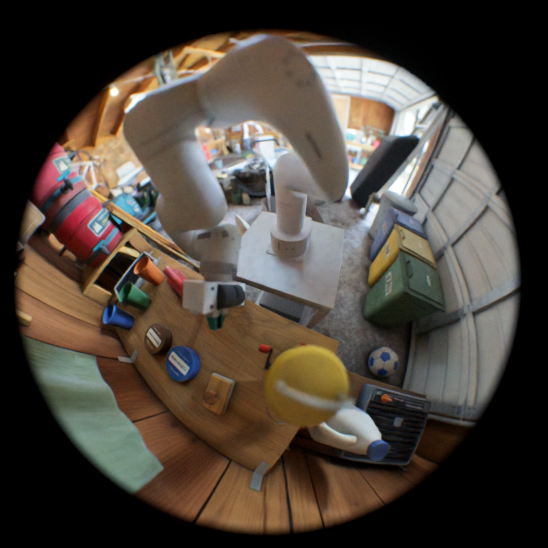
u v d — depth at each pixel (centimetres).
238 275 41.1
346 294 108.7
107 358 21.1
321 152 10.4
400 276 58.2
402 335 82.8
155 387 25.8
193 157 10.7
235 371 28.7
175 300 40.0
